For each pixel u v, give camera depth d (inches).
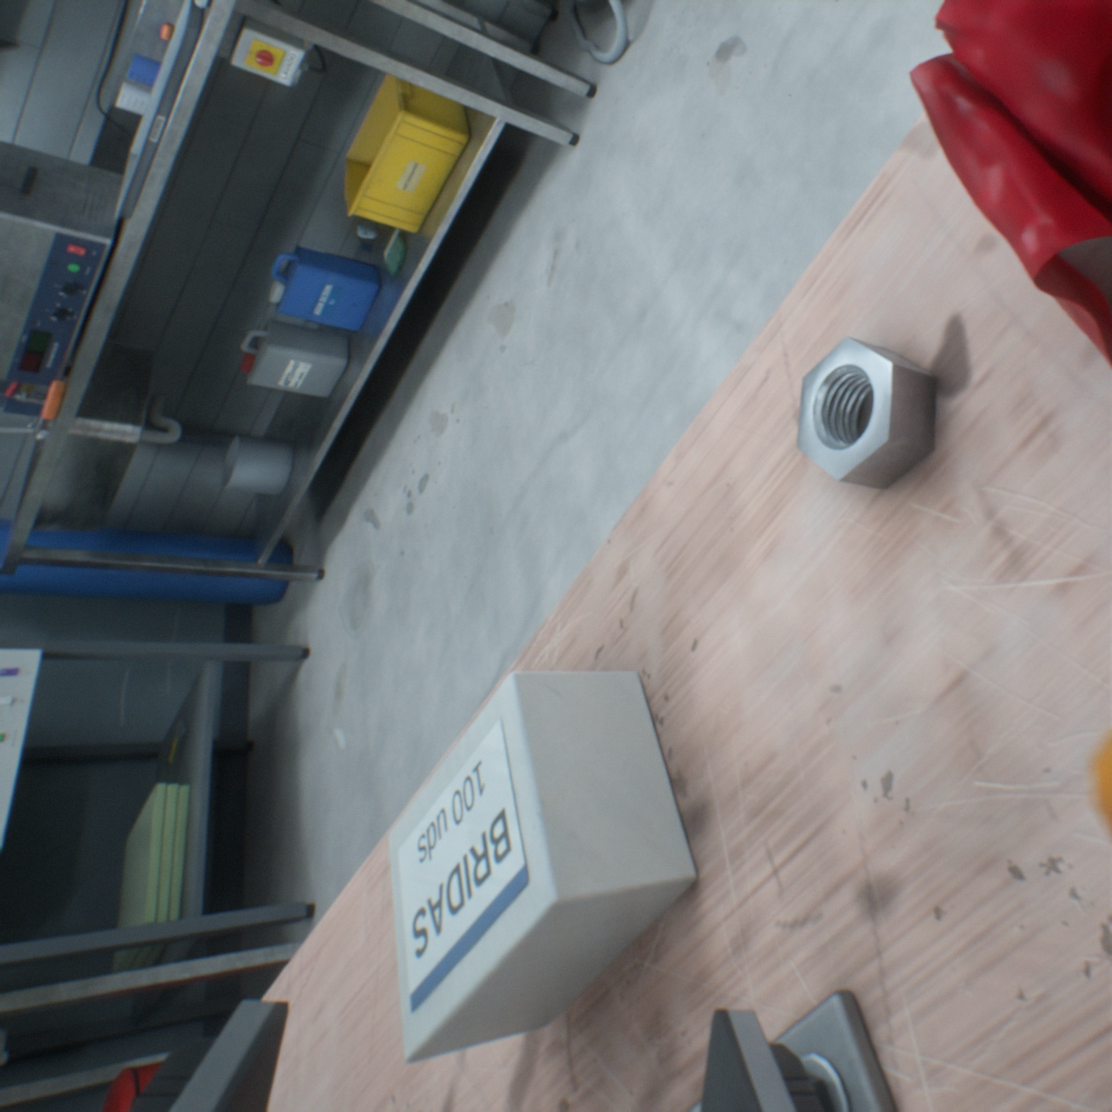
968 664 7.57
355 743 106.51
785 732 8.90
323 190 120.73
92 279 94.81
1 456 127.14
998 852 6.97
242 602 138.58
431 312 123.19
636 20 98.01
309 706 120.91
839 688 8.53
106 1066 100.67
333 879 101.75
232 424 138.23
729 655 9.77
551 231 100.93
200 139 110.80
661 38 92.62
